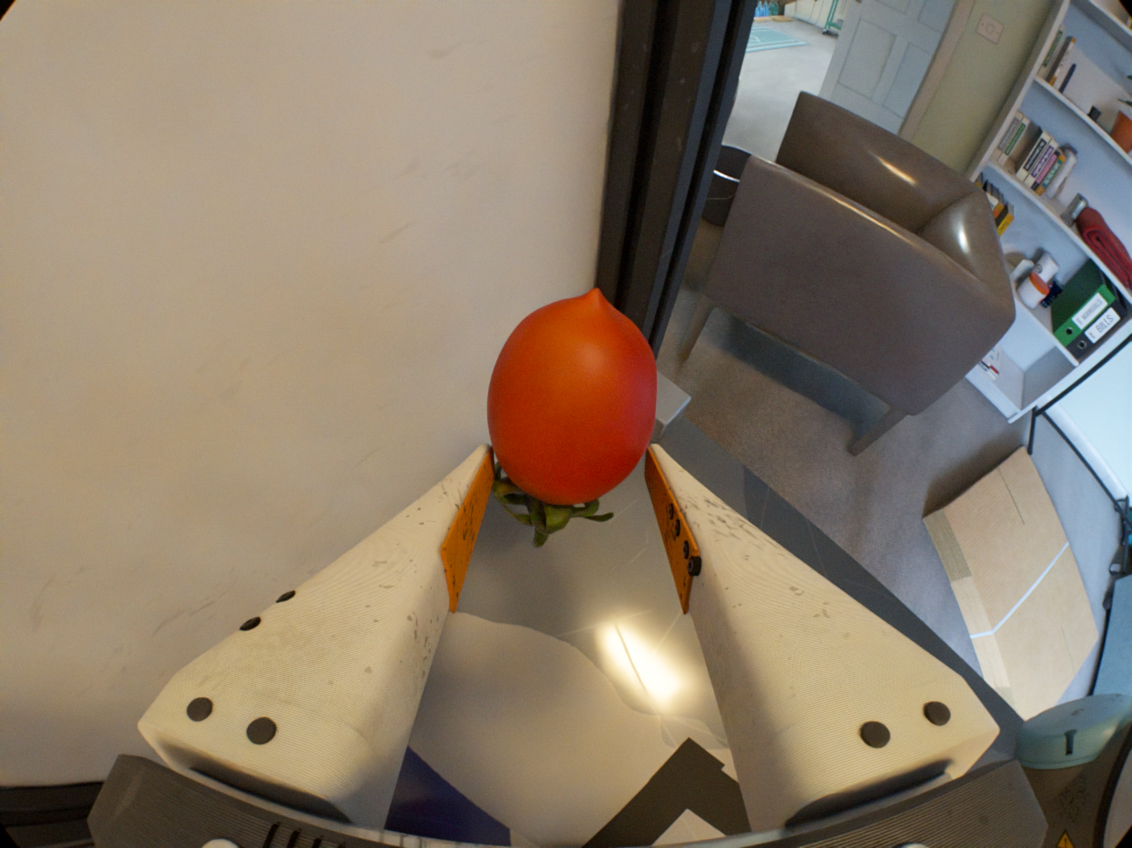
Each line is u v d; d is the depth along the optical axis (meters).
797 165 1.222
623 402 0.123
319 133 0.099
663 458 0.145
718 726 0.269
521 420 0.126
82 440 0.089
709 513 0.108
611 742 0.265
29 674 0.083
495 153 0.158
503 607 0.309
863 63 2.209
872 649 0.058
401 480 0.271
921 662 0.053
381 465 0.244
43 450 0.077
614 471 0.133
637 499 0.350
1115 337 0.794
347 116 0.100
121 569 0.120
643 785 0.249
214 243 0.099
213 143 0.079
